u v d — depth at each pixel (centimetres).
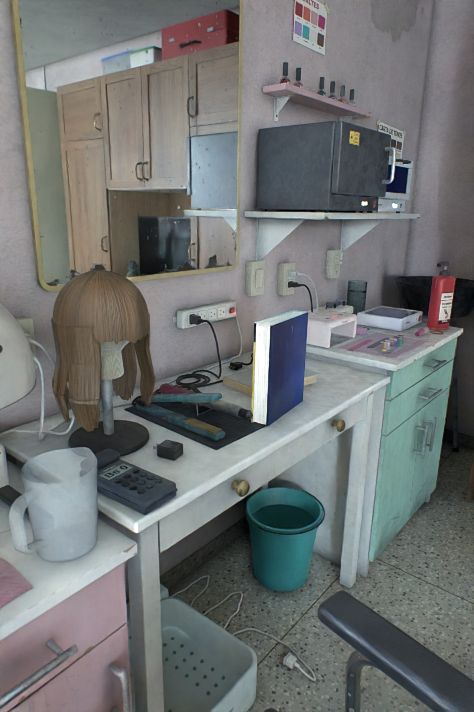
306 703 132.0
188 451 104.4
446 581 176.4
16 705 71.7
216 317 158.4
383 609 163.6
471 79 239.4
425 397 177.6
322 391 140.3
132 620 94.3
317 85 181.6
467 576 179.0
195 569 179.7
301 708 130.6
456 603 166.5
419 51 240.4
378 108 220.0
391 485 174.4
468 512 217.3
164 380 147.3
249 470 109.3
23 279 110.5
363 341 178.1
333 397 135.9
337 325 170.9
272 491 183.0
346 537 168.6
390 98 226.8
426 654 62.6
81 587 74.6
